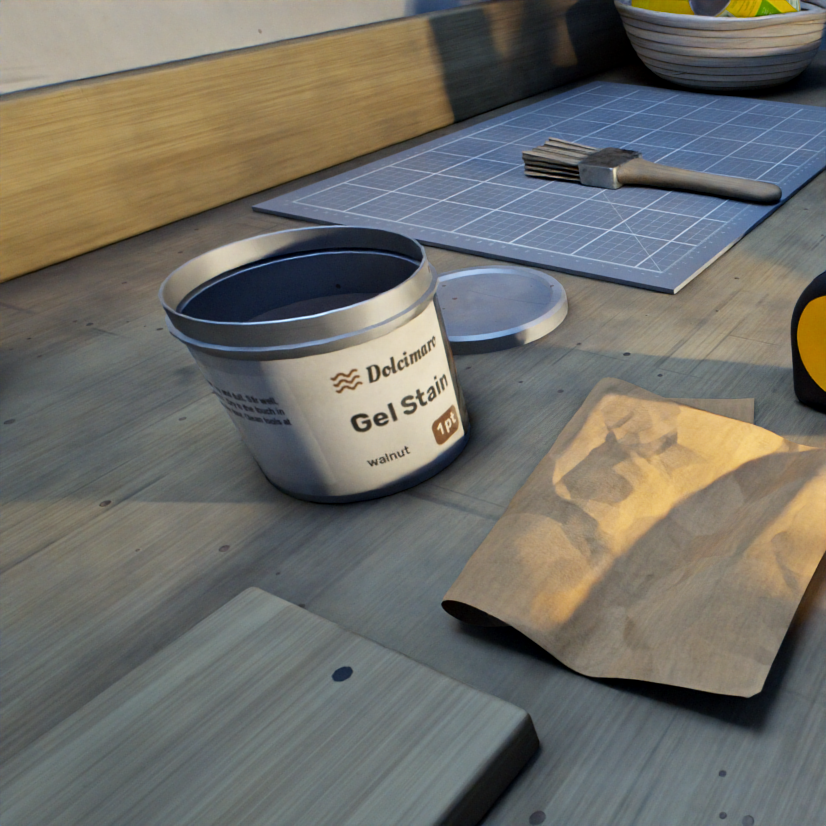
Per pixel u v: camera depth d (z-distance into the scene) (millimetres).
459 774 204
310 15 621
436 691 224
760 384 394
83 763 205
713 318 449
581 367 404
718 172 644
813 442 356
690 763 229
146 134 518
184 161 544
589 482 298
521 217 558
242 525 306
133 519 308
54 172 478
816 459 326
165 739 211
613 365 406
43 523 305
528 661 257
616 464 309
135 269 488
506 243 520
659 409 346
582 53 903
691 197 596
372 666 231
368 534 303
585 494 293
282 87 593
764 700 247
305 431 290
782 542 272
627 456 314
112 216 513
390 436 306
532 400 379
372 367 286
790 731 238
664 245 522
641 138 717
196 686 224
